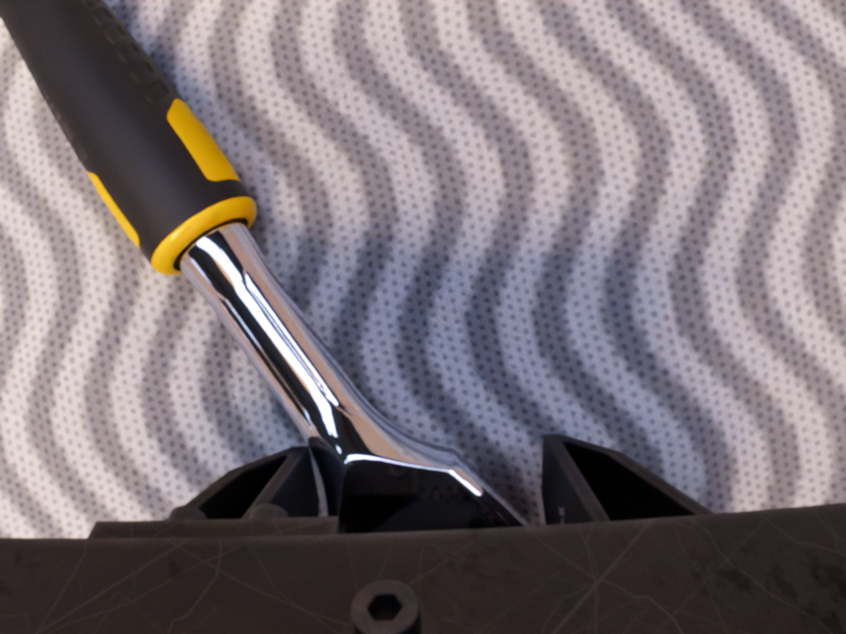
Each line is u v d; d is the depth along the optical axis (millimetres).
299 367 116
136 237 116
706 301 128
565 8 130
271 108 134
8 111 138
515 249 131
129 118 112
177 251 115
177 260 119
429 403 132
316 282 134
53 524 137
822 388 127
